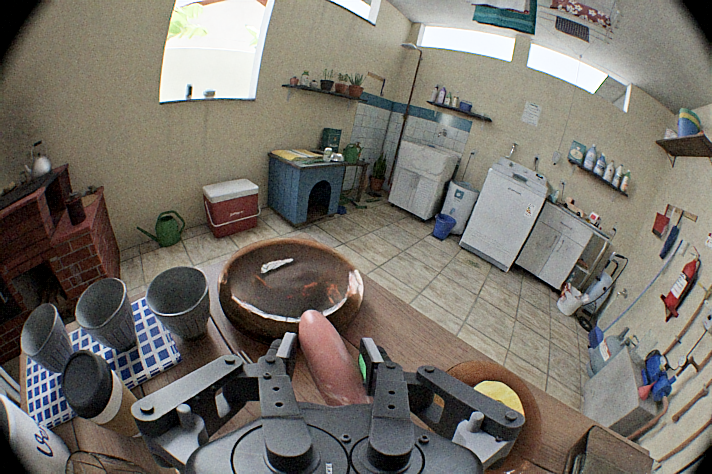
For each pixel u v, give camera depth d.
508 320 1.502
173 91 2.496
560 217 1.734
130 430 0.096
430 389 0.088
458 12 1.581
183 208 1.554
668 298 0.553
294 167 1.761
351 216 2.451
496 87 1.986
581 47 0.991
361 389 0.114
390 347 0.316
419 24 2.171
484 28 1.722
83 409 0.052
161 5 0.533
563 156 1.770
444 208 2.578
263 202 2.204
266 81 1.545
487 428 0.058
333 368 0.119
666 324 0.543
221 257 1.479
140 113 0.921
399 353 0.309
